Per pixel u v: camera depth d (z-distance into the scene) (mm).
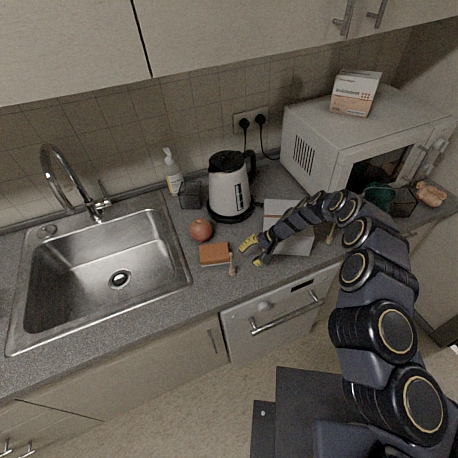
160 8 480
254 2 530
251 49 588
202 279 831
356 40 1032
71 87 508
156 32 501
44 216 1010
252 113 1061
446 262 1292
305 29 604
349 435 400
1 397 646
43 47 456
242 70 939
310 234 801
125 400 1126
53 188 696
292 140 1031
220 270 850
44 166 686
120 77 527
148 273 1051
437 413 224
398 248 305
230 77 939
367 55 1097
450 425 231
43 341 722
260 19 555
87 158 936
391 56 1156
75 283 1035
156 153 1027
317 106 989
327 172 888
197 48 545
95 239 1041
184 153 1075
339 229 938
